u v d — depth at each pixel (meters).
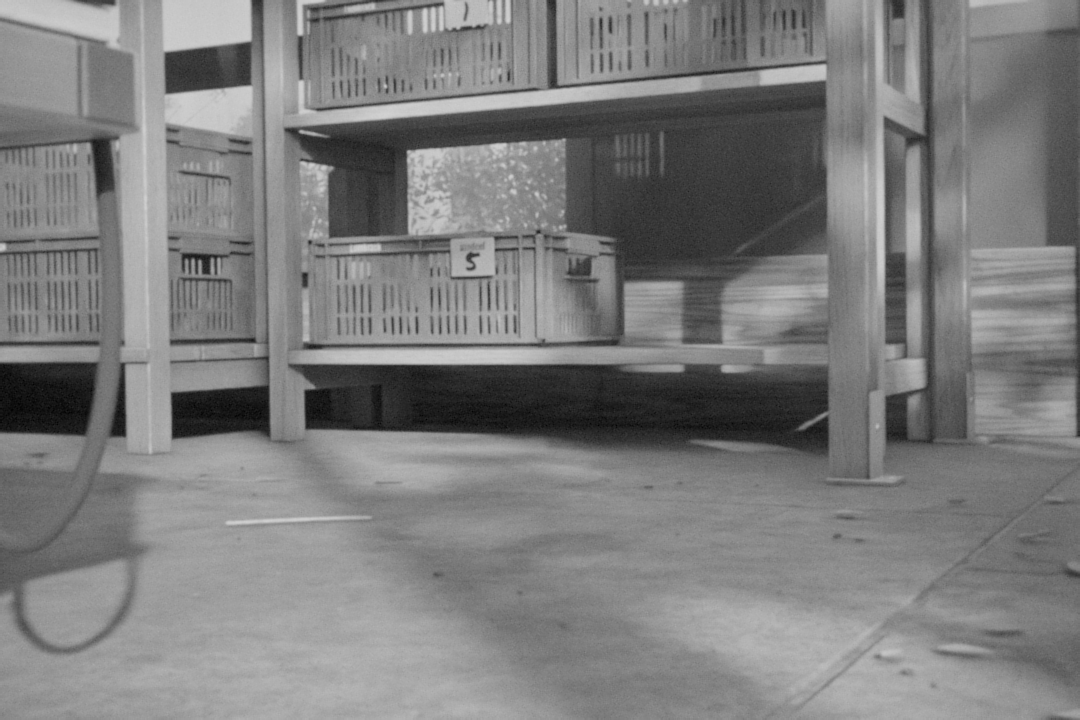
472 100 2.062
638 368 2.439
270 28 2.216
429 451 2.029
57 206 2.166
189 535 1.241
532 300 2.067
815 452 1.939
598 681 0.719
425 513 1.365
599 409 2.474
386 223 2.504
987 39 2.298
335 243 2.213
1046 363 2.146
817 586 0.967
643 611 0.891
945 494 1.461
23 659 0.783
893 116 1.902
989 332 2.181
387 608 0.911
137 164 2.024
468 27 2.100
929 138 2.093
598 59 2.008
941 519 1.281
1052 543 1.134
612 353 1.975
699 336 2.389
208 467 1.838
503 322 2.089
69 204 2.155
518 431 2.381
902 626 0.839
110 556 1.132
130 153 2.029
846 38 1.547
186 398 2.877
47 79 0.478
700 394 2.391
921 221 2.095
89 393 2.991
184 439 2.301
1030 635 0.808
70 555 1.140
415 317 2.220
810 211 2.434
